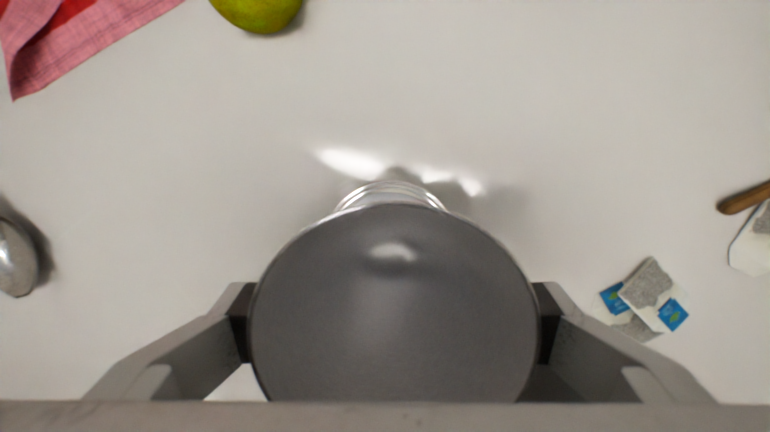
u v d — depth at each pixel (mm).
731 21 244
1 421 51
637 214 274
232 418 52
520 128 266
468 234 93
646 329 286
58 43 271
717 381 299
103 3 263
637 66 253
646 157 265
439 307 124
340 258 125
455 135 270
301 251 92
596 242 281
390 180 144
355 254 131
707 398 62
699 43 248
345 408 53
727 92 253
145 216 297
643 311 280
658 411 52
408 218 119
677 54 250
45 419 52
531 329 80
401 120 270
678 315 283
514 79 259
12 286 301
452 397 97
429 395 101
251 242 297
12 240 304
